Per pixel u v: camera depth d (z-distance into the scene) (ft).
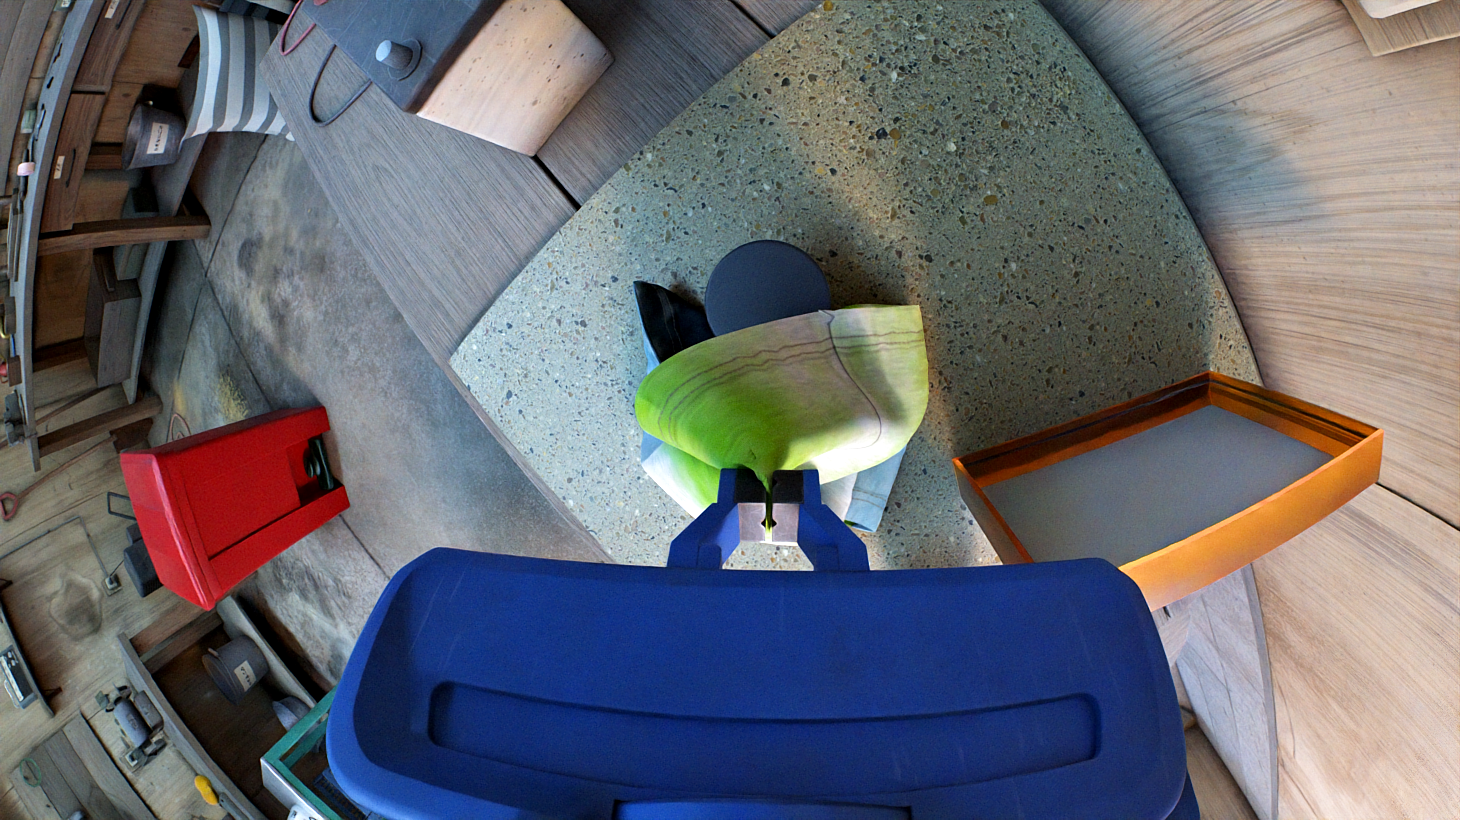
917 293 0.966
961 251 0.933
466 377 1.130
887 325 0.906
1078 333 0.940
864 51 0.849
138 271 3.453
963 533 1.083
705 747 0.285
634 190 0.977
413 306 1.112
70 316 3.001
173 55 2.440
